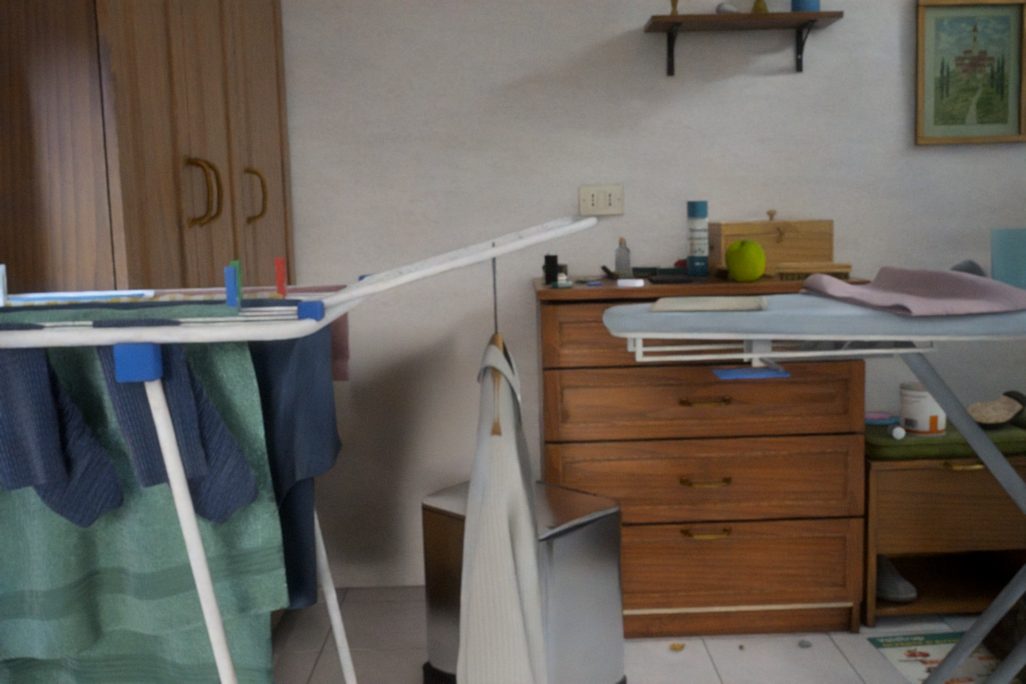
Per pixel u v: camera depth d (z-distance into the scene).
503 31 2.664
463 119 2.690
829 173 2.717
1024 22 2.659
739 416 2.351
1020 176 2.723
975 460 2.404
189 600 1.153
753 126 2.700
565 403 2.344
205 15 1.956
